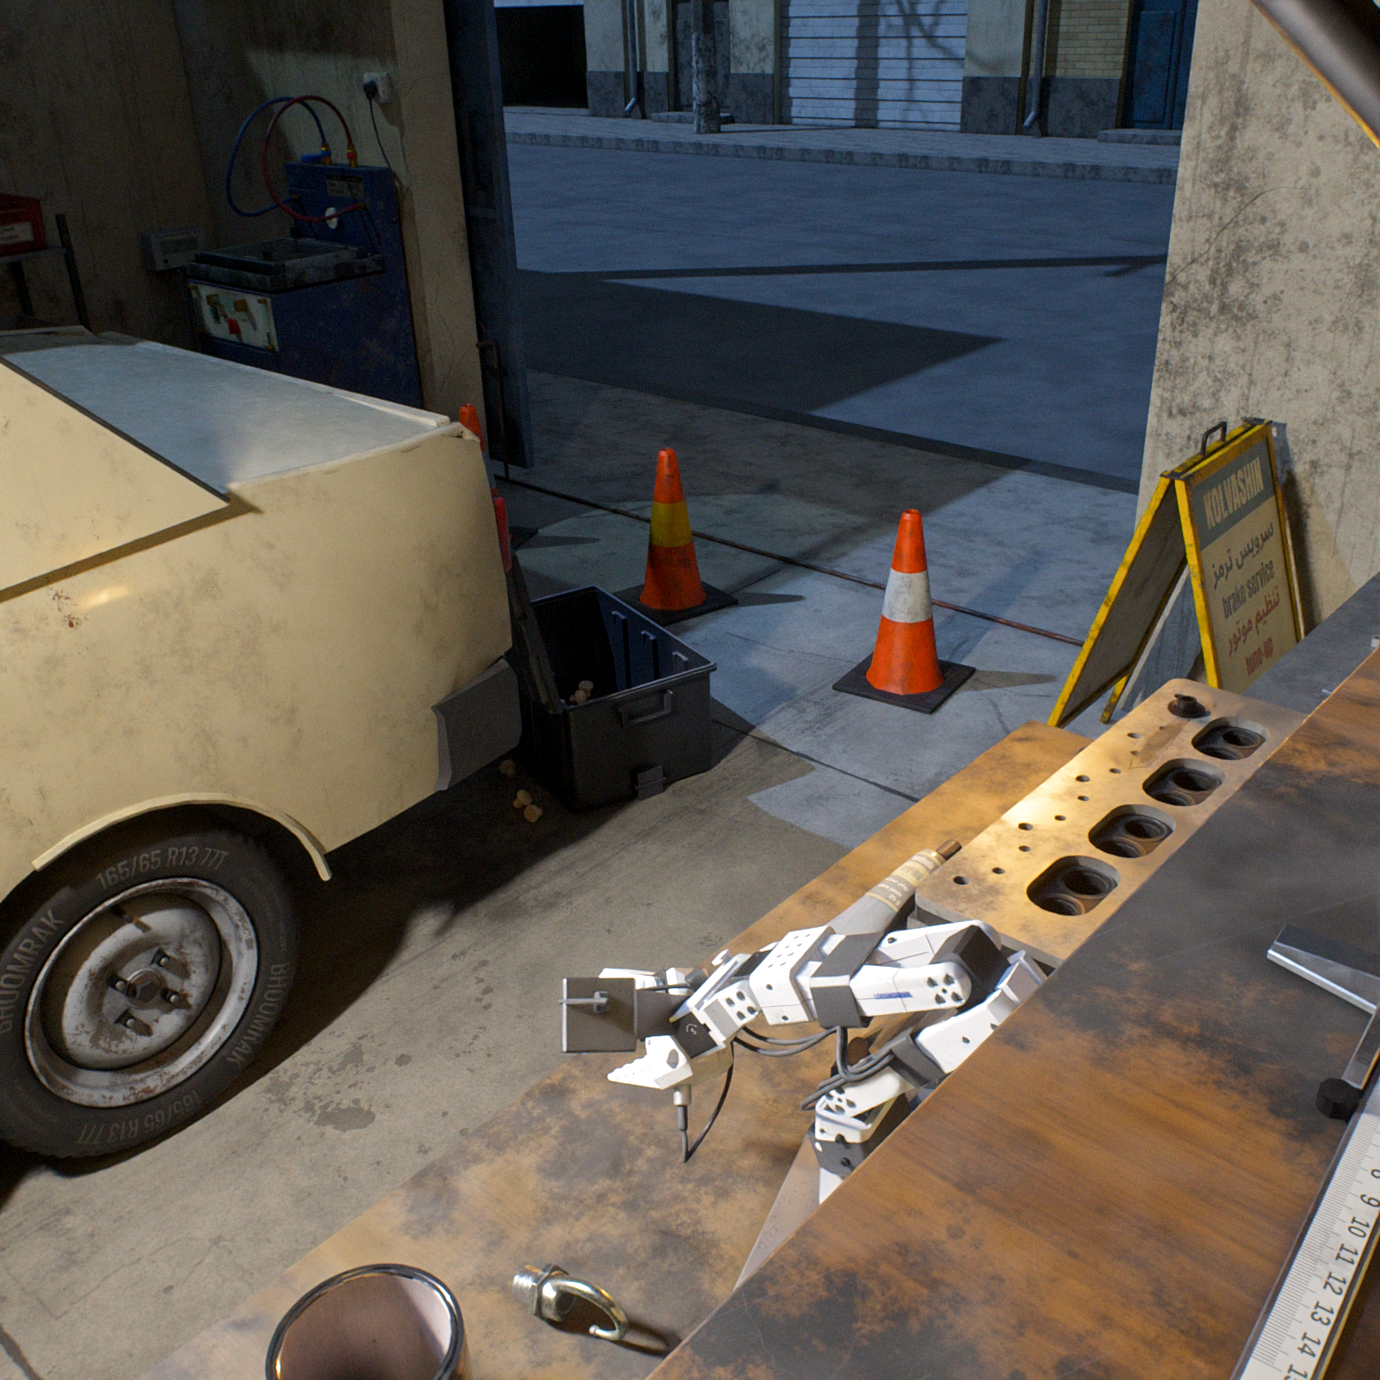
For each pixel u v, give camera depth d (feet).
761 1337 1.046
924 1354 1.029
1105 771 3.536
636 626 10.663
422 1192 2.963
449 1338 2.395
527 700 9.844
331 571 6.780
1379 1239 1.108
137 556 6.082
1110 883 3.151
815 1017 2.489
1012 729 10.601
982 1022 2.269
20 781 5.843
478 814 9.755
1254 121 8.621
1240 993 1.379
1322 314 8.766
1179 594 10.133
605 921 8.588
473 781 10.166
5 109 14.912
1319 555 9.337
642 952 8.300
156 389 8.161
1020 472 16.076
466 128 14.334
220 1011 7.171
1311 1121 1.223
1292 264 8.777
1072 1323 1.048
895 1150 1.209
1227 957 1.429
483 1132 3.113
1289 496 9.328
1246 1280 1.078
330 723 6.970
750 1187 2.946
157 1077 6.945
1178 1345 1.029
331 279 14.039
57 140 15.399
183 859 6.605
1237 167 8.787
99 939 6.494
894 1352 1.031
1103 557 13.665
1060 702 9.183
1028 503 15.127
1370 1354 1.017
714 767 10.234
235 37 15.344
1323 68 0.449
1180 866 1.577
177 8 15.881
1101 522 14.533
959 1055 2.326
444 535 7.378
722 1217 2.877
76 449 5.828
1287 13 0.450
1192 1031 1.332
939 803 4.289
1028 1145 1.209
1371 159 8.263
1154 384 9.678
